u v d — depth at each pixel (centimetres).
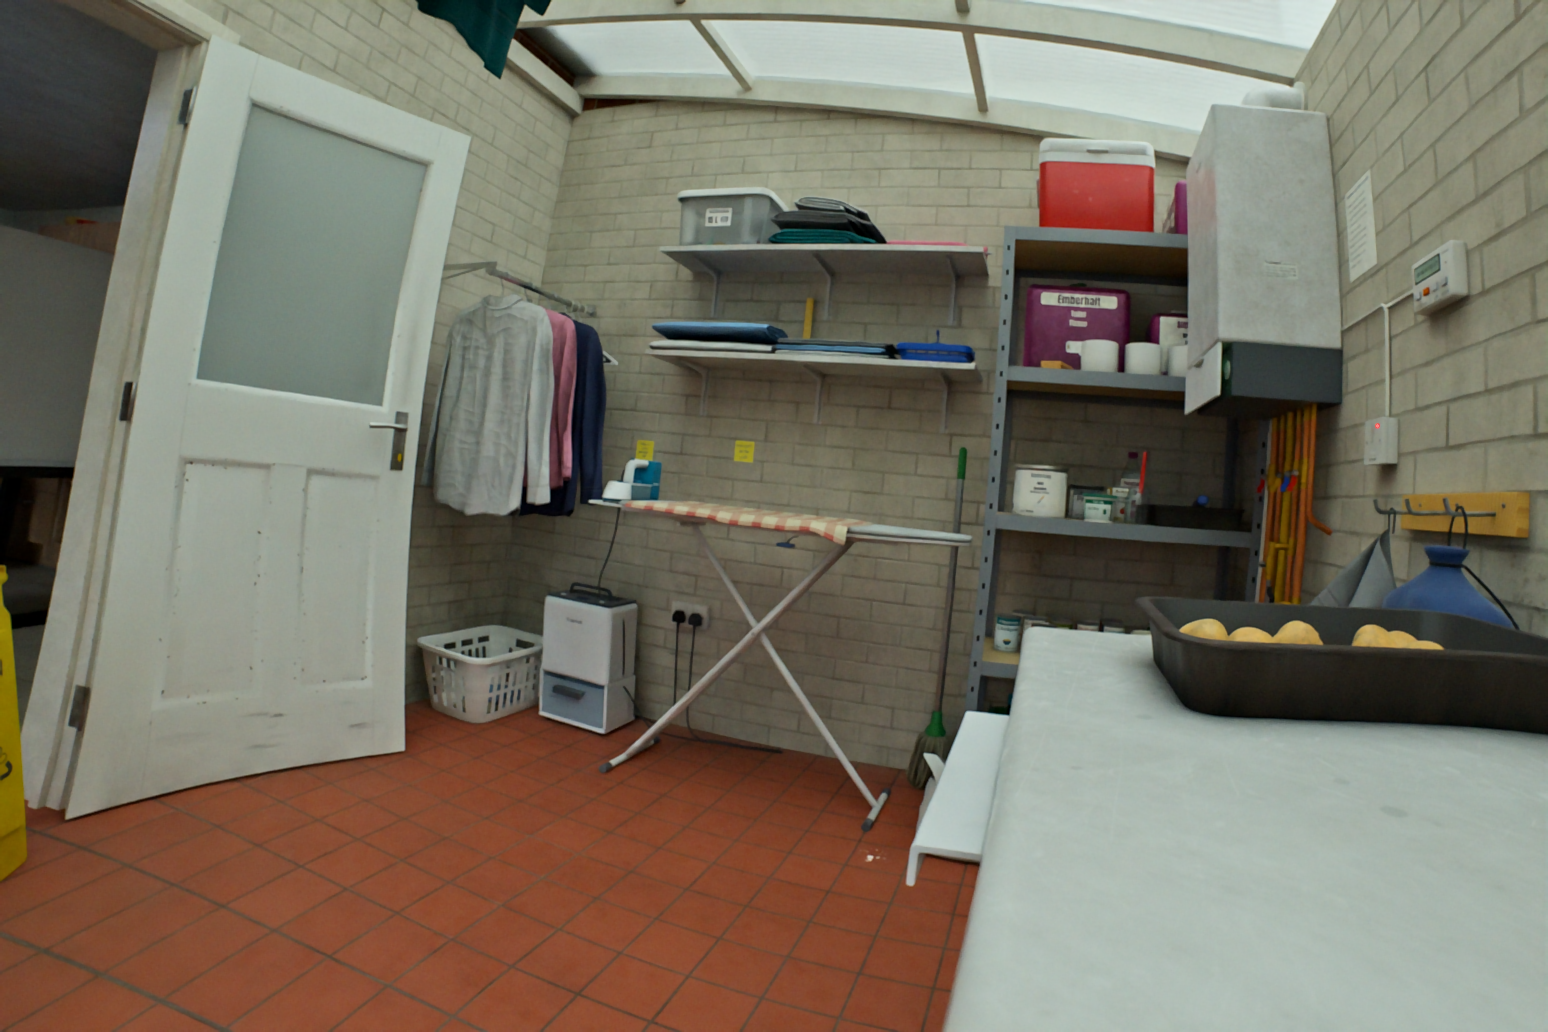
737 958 127.4
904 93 267.5
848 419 265.7
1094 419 244.3
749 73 280.4
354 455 186.7
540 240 302.7
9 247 186.9
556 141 303.9
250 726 159.0
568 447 237.4
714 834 183.5
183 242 146.0
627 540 283.1
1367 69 126.1
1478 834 27.4
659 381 286.3
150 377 141.8
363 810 156.0
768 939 135.8
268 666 163.9
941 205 265.0
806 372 269.6
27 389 192.0
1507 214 82.7
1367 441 122.9
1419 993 17.7
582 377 256.4
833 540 200.7
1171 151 240.5
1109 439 242.4
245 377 161.4
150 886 116.4
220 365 156.0
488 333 236.6
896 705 250.9
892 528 217.9
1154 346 205.4
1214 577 228.7
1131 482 225.4
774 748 257.9
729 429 276.7
